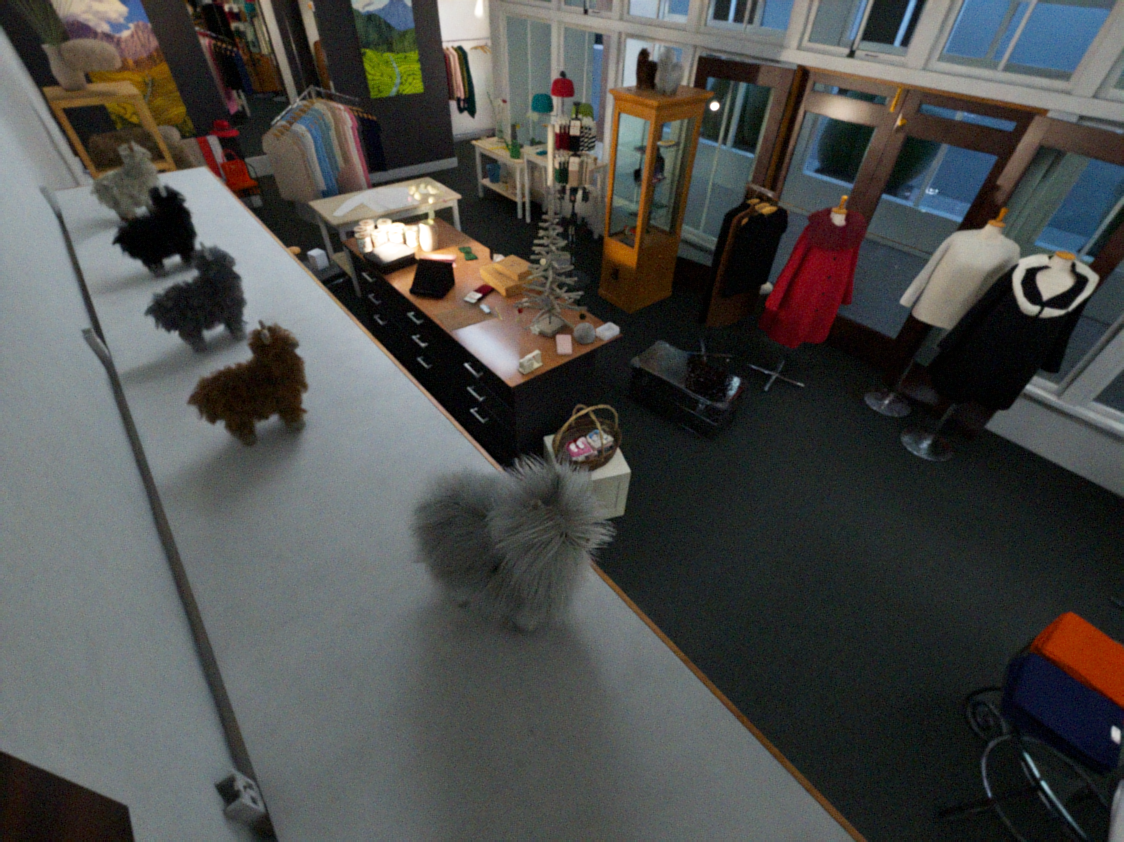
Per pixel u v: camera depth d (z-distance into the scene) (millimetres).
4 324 520
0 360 459
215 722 485
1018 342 3028
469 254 3859
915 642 2734
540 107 4798
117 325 956
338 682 516
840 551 3135
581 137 4493
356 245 3932
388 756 471
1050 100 2988
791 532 3224
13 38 4709
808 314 3701
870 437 3888
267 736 479
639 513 3290
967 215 3576
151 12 5167
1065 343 3033
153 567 555
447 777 461
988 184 3420
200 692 489
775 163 4421
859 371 4502
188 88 5647
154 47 5290
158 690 405
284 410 737
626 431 3840
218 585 587
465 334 3105
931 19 3234
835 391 4283
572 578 480
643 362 3894
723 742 489
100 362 868
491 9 6184
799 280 3593
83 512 454
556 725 495
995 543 3219
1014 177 3183
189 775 379
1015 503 3464
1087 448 3579
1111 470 3529
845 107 3858
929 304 3542
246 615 563
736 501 3390
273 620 560
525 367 2807
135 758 322
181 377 854
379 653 538
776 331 3906
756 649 2676
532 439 3196
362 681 518
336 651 538
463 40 7948
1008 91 3104
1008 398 3228
